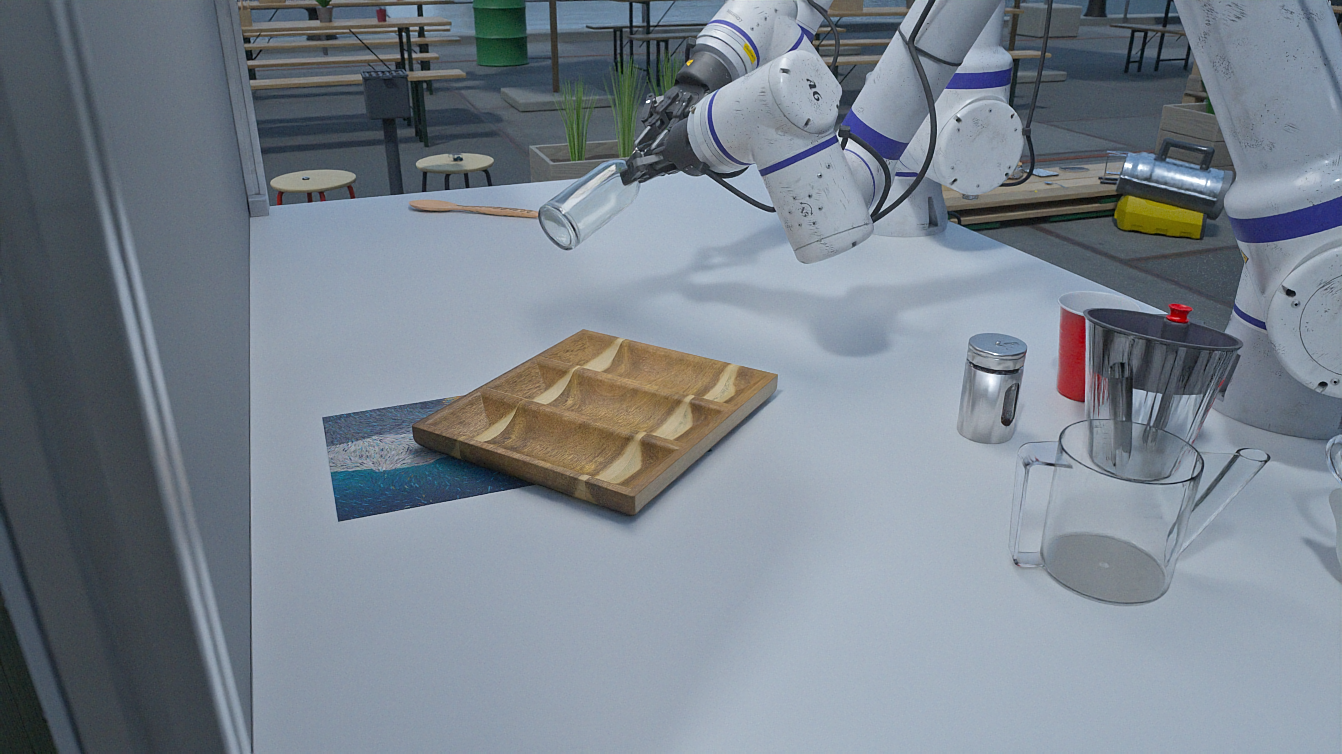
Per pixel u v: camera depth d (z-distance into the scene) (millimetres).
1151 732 700
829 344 1361
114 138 518
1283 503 983
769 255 1733
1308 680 748
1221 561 892
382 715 716
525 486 1013
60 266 238
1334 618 816
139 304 274
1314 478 1028
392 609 829
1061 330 1184
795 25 1507
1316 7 853
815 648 785
